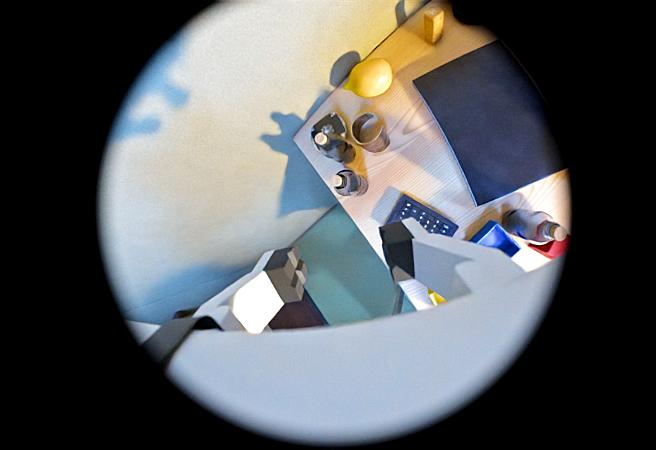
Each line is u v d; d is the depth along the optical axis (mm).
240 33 148
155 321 789
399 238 55
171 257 426
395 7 206
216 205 391
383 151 280
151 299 539
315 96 305
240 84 204
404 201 264
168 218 310
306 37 196
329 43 222
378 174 287
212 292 1062
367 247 1038
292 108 299
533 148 169
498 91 182
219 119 228
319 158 338
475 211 222
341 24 201
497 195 199
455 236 237
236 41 154
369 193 296
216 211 410
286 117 310
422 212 250
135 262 325
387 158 278
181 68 140
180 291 680
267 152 359
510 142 184
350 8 183
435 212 242
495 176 198
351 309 1109
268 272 59
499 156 193
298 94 280
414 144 257
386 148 278
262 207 551
